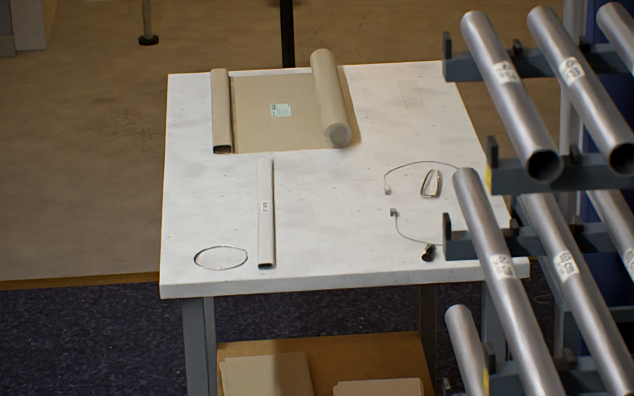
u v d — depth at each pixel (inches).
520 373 69.96
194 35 258.91
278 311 175.35
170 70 244.60
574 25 109.71
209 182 121.10
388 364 147.13
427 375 145.20
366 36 256.08
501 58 75.43
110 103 232.90
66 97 235.57
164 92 236.27
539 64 80.26
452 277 107.81
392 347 149.88
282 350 149.97
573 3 109.13
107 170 211.18
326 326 172.05
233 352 149.91
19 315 176.28
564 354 72.15
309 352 149.50
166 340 170.36
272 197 117.42
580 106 71.14
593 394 88.14
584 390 72.10
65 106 232.33
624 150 68.50
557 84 234.58
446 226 83.37
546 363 69.46
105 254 189.06
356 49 250.71
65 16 269.49
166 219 115.48
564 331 102.20
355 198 117.77
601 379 71.94
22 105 233.17
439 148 125.66
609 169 67.99
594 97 70.69
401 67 142.24
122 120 226.84
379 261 108.57
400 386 141.28
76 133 222.98
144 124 225.25
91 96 235.65
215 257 109.82
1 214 199.88
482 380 86.91
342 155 124.98
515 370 71.82
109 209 200.27
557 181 68.04
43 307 177.76
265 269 107.96
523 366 69.85
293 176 121.64
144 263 186.67
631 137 66.62
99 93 236.66
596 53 80.24
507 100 71.06
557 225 81.50
